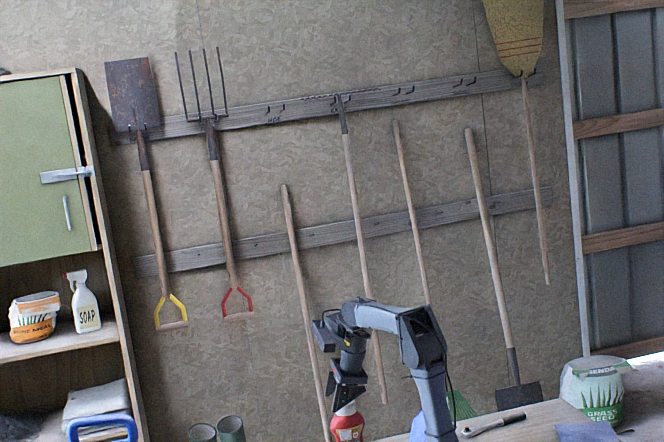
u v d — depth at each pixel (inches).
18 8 129.68
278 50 139.84
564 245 157.61
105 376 140.78
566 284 158.95
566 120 153.66
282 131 142.05
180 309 142.63
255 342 146.57
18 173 118.36
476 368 157.25
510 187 153.28
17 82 116.52
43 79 117.24
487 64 148.68
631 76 167.69
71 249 121.61
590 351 174.26
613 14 165.22
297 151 143.16
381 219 147.62
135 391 127.87
